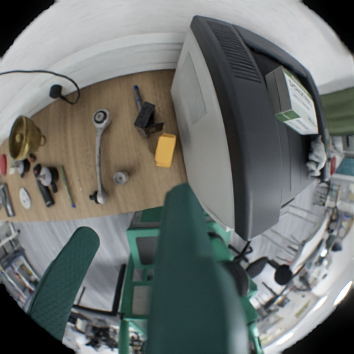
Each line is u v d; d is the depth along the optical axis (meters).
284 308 1.805
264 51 0.104
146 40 0.158
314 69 0.173
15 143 0.137
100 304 1.117
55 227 0.938
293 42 0.109
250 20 0.099
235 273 0.208
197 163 0.234
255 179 0.104
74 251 0.056
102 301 1.122
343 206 1.605
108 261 1.106
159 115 0.325
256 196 0.106
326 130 0.151
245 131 0.097
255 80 0.097
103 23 0.087
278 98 0.117
